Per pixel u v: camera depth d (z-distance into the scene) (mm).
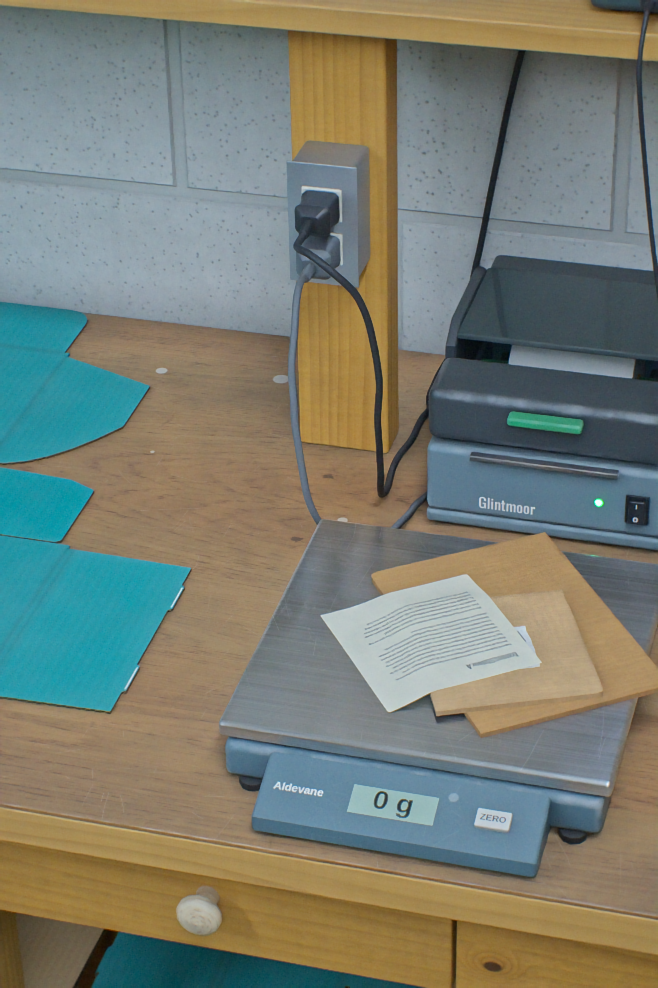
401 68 2039
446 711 1639
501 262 2016
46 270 2252
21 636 1815
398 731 1632
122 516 1959
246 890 1690
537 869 1568
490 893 1573
